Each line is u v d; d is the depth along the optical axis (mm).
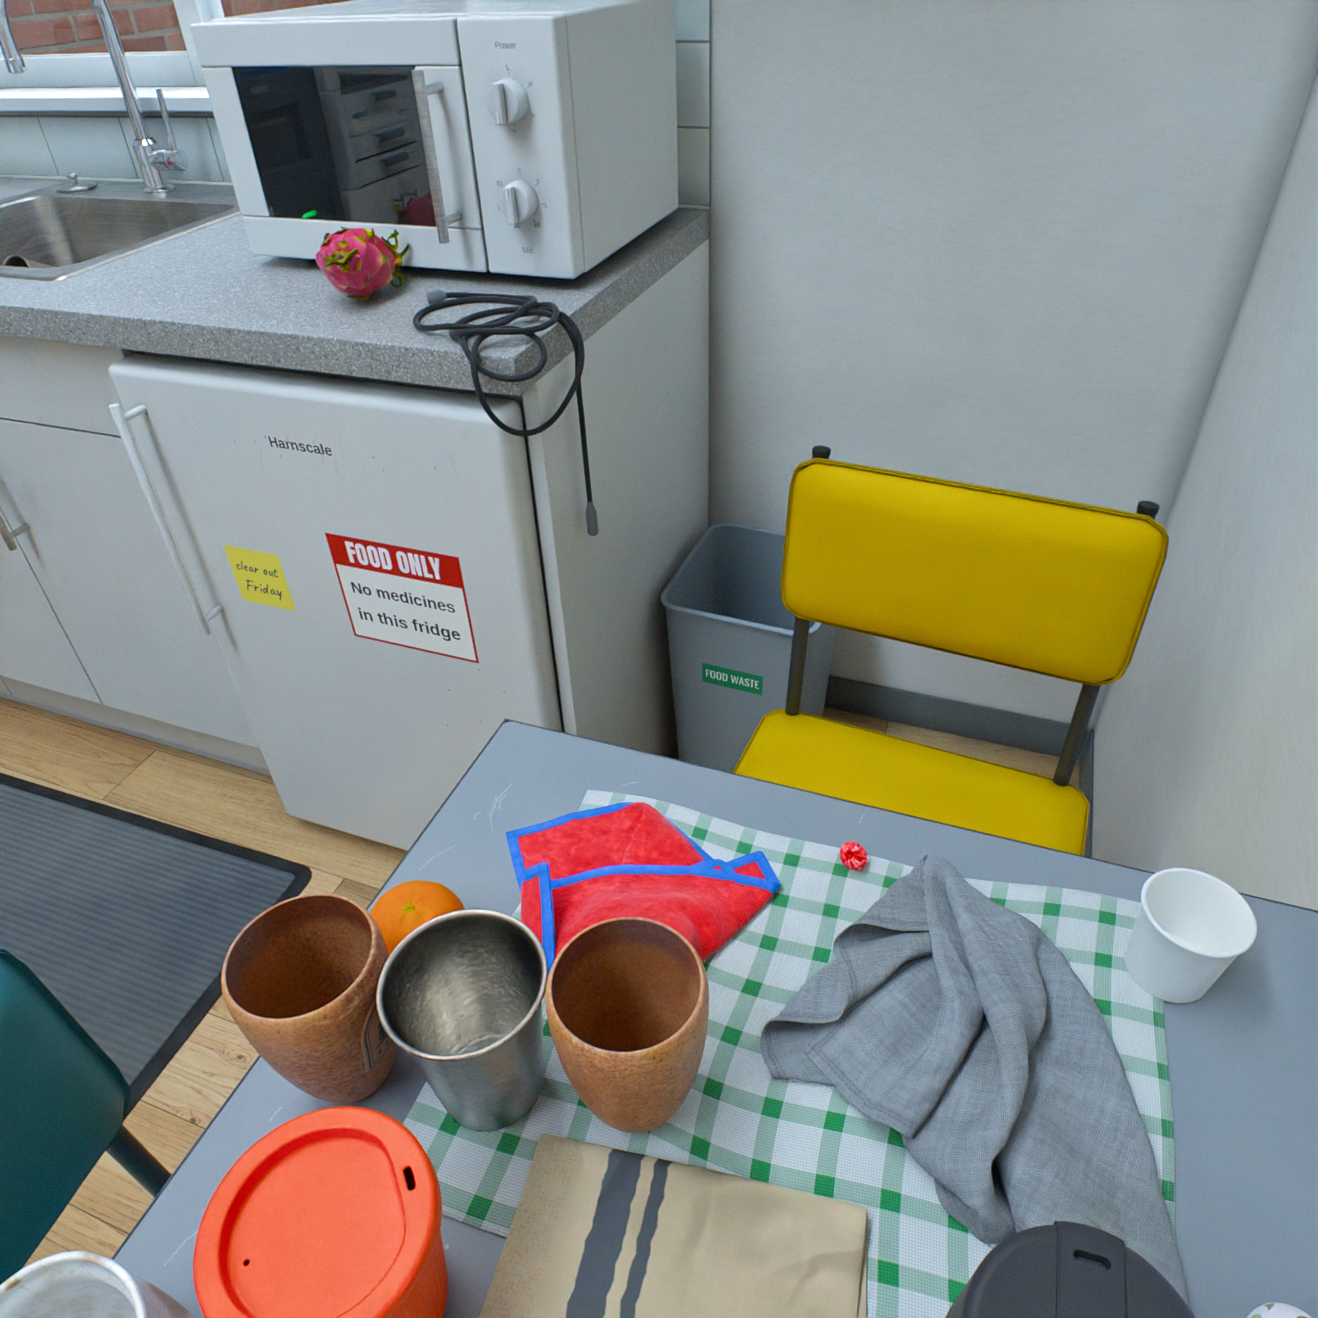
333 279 1018
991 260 1277
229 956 461
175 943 1454
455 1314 435
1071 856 639
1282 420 928
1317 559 761
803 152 1278
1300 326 927
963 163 1219
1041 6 1090
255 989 487
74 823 1658
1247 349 1121
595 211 1068
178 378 1083
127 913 1501
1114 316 1265
